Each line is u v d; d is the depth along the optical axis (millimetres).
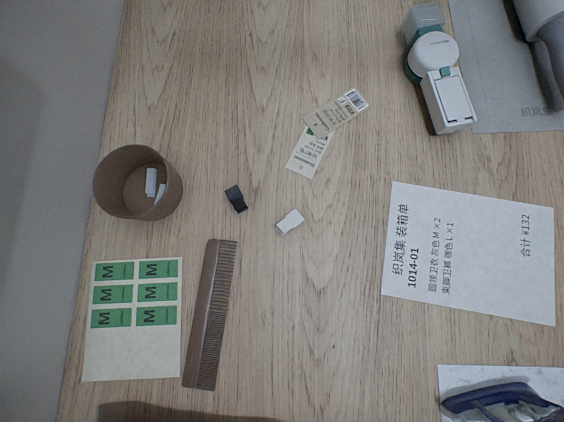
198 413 291
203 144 352
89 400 295
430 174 340
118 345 305
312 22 386
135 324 309
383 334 304
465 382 293
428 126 353
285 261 321
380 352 300
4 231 237
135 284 317
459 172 340
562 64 331
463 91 324
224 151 349
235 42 381
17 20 245
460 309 308
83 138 327
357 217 330
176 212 334
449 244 322
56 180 290
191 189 340
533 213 328
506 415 258
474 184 337
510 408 269
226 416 290
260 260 322
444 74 327
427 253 320
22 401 257
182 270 321
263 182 340
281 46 379
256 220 331
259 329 307
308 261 321
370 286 314
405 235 325
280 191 338
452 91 325
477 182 337
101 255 325
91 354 303
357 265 319
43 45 272
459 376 294
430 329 304
